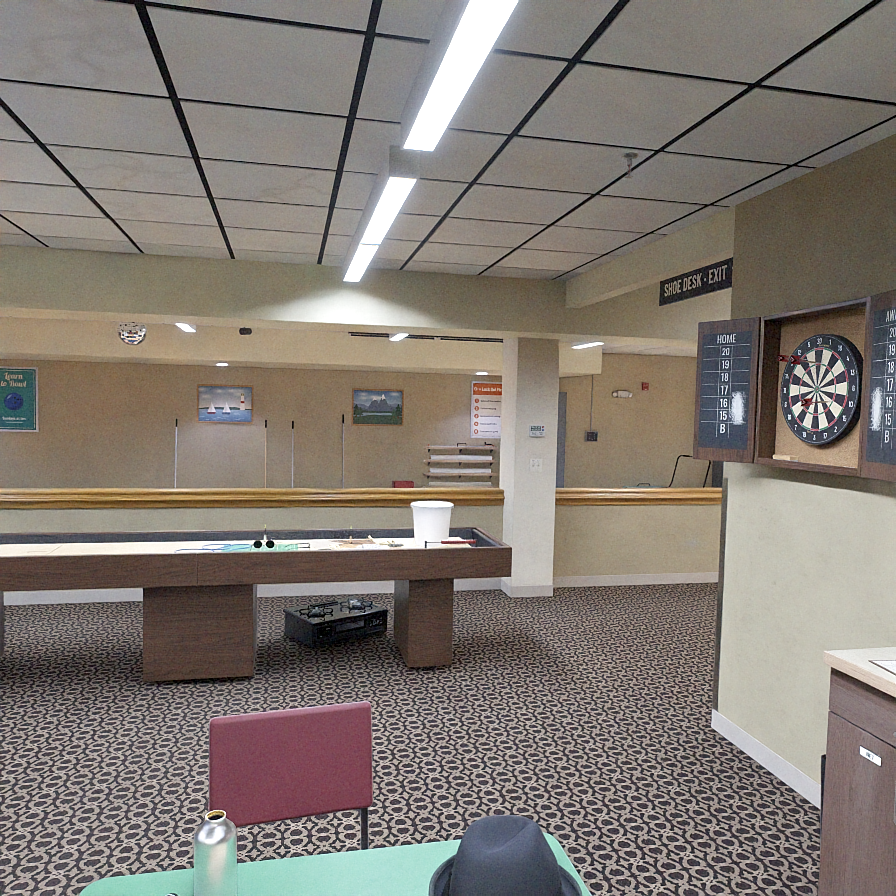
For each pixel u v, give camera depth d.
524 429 6.226
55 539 4.545
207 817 1.271
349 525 6.245
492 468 12.384
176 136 2.851
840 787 2.192
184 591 4.112
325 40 2.078
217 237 4.562
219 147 2.964
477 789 3.092
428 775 3.201
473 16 1.713
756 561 3.423
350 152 2.986
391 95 2.433
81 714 3.744
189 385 11.252
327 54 2.161
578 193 3.490
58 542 4.550
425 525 4.618
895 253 2.655
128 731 3.562
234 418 11.416
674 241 4.179
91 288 5.063
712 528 7.000
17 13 1.970
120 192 3.631
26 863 2.530
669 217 3.861
